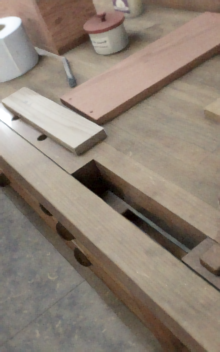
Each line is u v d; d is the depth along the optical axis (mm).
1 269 1693
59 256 1653
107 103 724
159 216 568
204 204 508
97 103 735
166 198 534
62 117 732
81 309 1439
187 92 707
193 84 721
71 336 1373
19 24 936
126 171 598
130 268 469
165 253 470
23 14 1000
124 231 513
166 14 989
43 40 1007
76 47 1001
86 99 757
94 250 550
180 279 439
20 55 949
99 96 751
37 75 945
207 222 486
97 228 531
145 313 958
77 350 1330
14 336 1438
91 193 585
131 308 1182
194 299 418
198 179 543
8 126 811
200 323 397
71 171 637
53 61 978
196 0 927
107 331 1348
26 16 993
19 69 959
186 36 830
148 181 569
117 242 503
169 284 439
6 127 804
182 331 413
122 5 1024
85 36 1005
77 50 985
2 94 924
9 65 946
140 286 449
